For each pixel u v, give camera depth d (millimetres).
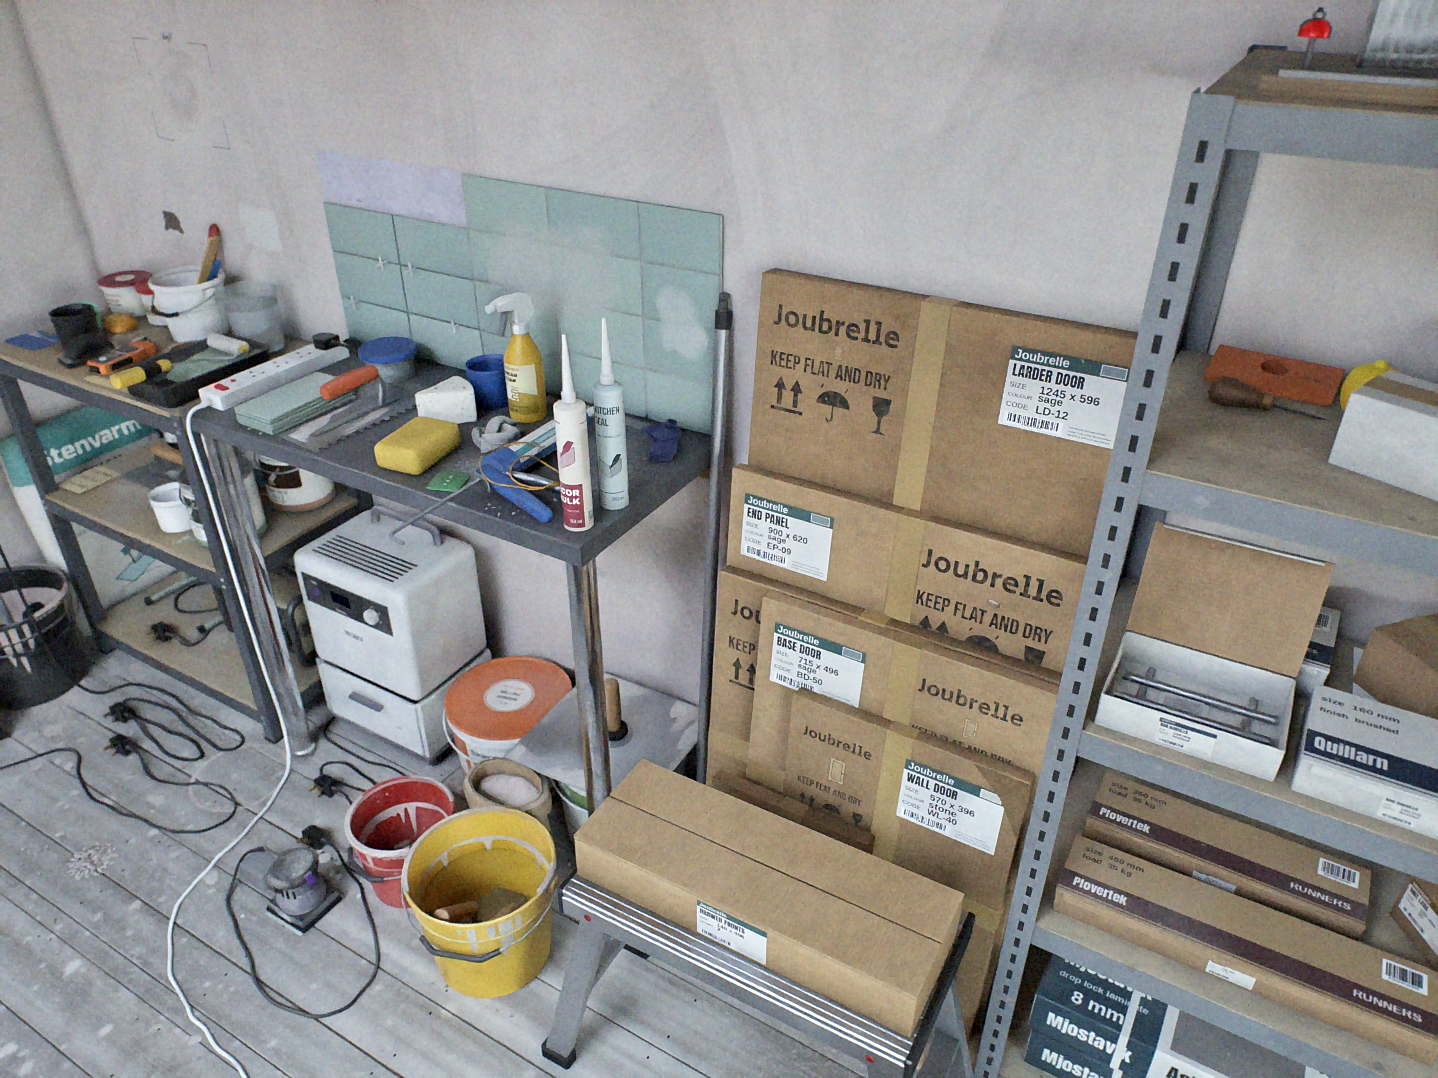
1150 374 1097
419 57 1918
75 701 2709
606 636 2392
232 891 2195
